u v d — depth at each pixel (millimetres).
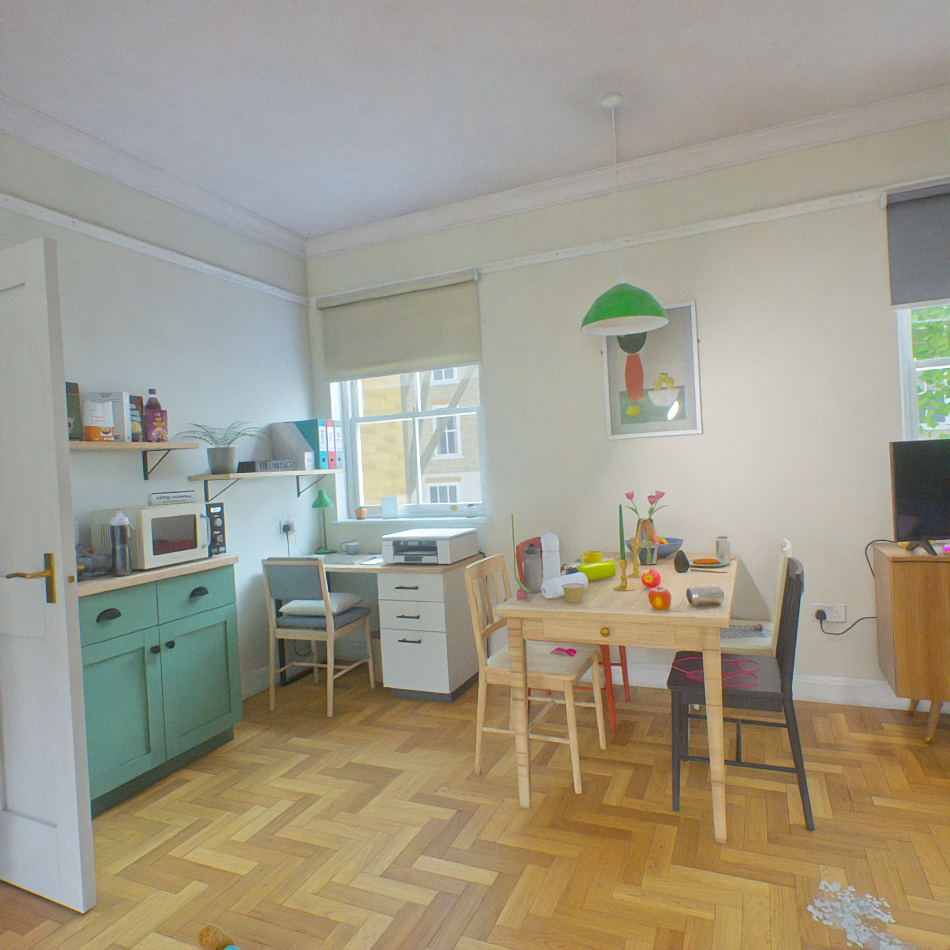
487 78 2574
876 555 2948
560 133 3036
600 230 3527
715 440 3319
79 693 1889
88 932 1801
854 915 1705
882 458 3021
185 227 3419
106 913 1877
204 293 3518
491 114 2839
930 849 1966
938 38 2474
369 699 3526
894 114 2932
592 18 2257
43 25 2146
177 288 3353
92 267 2921
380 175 3367
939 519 2675
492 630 2742
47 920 1860
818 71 2648
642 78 2631
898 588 2632
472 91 2657
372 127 2893
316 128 2876
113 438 2736
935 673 2589
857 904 1747
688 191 3336
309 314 4341
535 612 2235
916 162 2933
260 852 2141
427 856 2069
